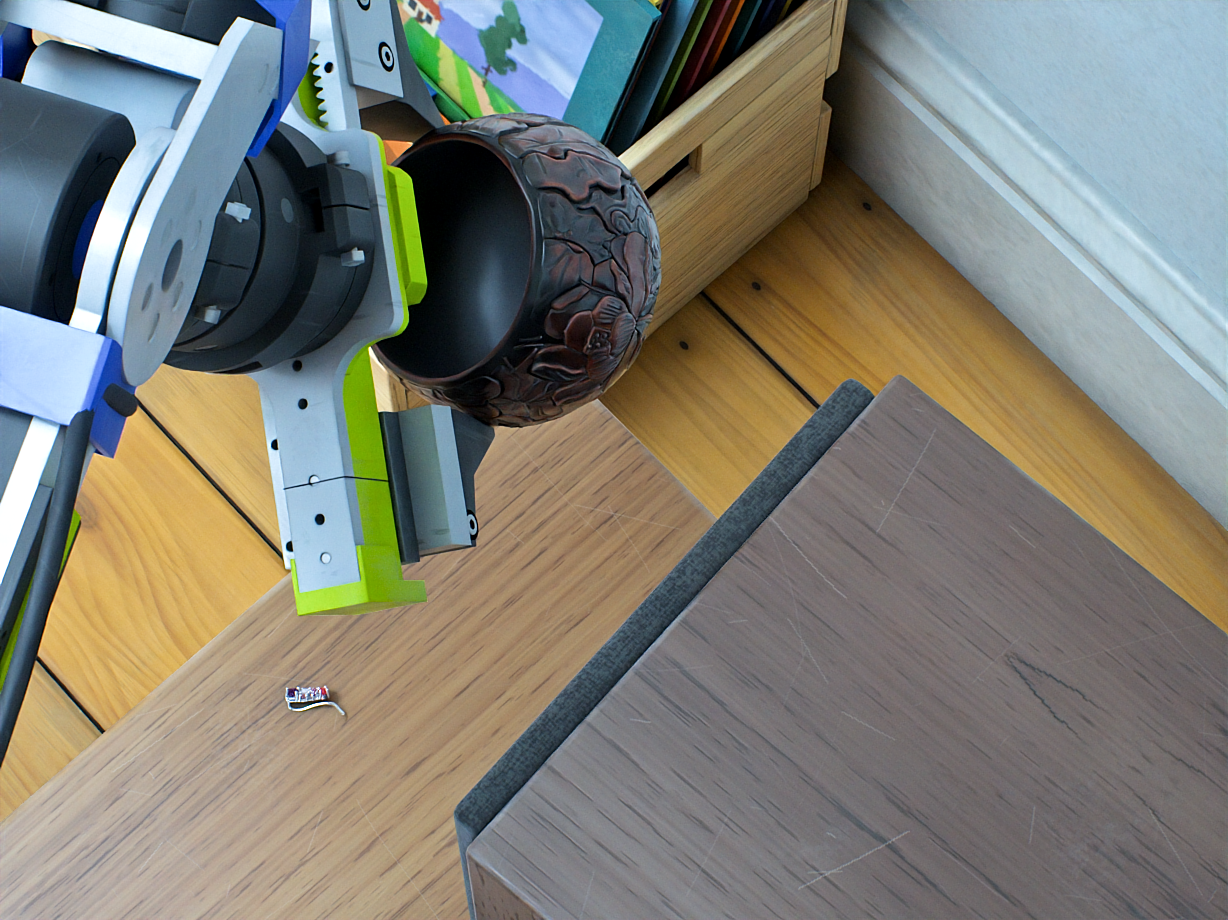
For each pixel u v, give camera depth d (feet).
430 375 3.084
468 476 2.876
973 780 2.493
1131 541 5.447
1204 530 5.455
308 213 2.639
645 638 2.553
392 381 4.792
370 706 3.431
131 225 2.206
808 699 2.516
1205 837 2.477
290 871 3.367
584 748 2.501
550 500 3.514
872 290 5.607
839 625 2.537
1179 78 4.644
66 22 2.355
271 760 3.409
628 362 3.006
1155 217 5.020
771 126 5.215
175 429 5.510
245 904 3.354
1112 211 5.080
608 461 3.531
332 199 2.598
